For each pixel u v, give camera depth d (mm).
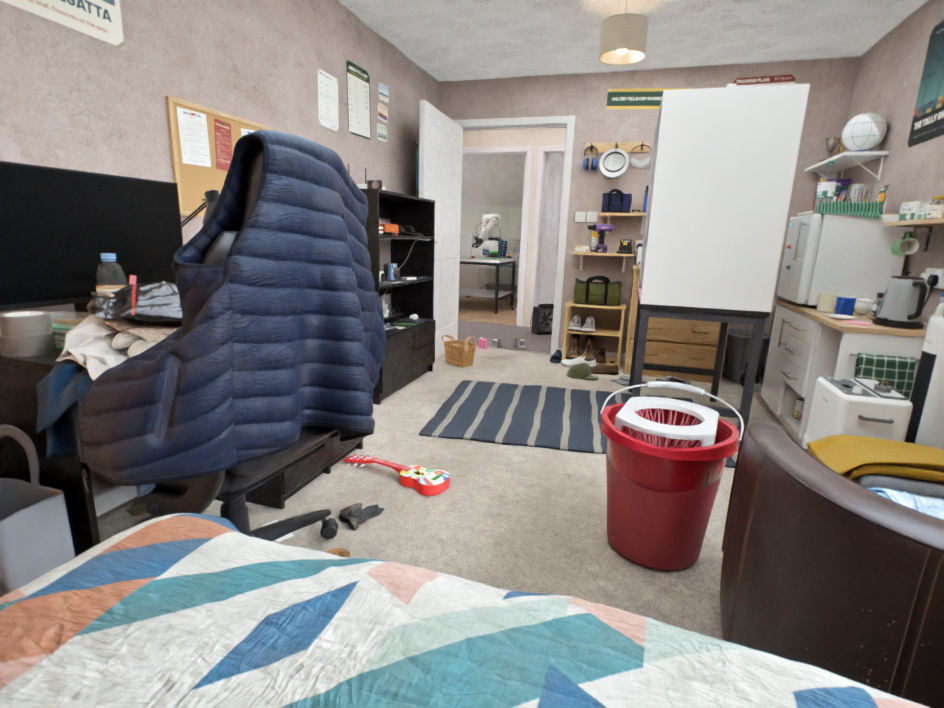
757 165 2356
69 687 441
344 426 1257
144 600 543
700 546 1694
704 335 3897
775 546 990
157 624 513
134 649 482
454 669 470
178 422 1000
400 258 3902
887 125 3079
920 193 2636
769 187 2360
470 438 2694
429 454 2511
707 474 1563
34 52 1559
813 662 859
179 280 1025
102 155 1786
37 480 1231
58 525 1191
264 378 1103
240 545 653
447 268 4487
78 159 1711
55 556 1193
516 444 2648
